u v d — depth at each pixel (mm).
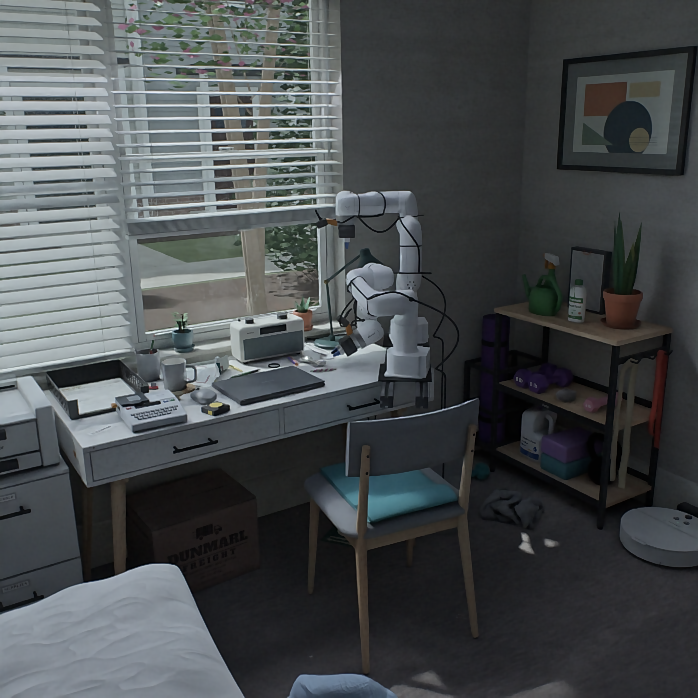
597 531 3038
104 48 2531
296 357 2887
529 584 2697
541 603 2589
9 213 2455
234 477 3100
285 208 2964
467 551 2365
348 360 2839
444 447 2201
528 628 2463
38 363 2615
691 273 2897
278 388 2491
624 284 2966
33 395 2299
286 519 3171
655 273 3032
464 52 3219
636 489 3145
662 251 2988
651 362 3118
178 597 1444
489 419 3587
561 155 3318
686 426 3027
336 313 3269
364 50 2962
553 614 2530
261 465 3157
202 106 2673
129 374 2588
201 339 2967
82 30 2506
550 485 3429
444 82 3200
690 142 2812
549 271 3367
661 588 2661
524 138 3510
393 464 2148
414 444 2143
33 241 2502
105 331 2706
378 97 3045
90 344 2693
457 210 3400
